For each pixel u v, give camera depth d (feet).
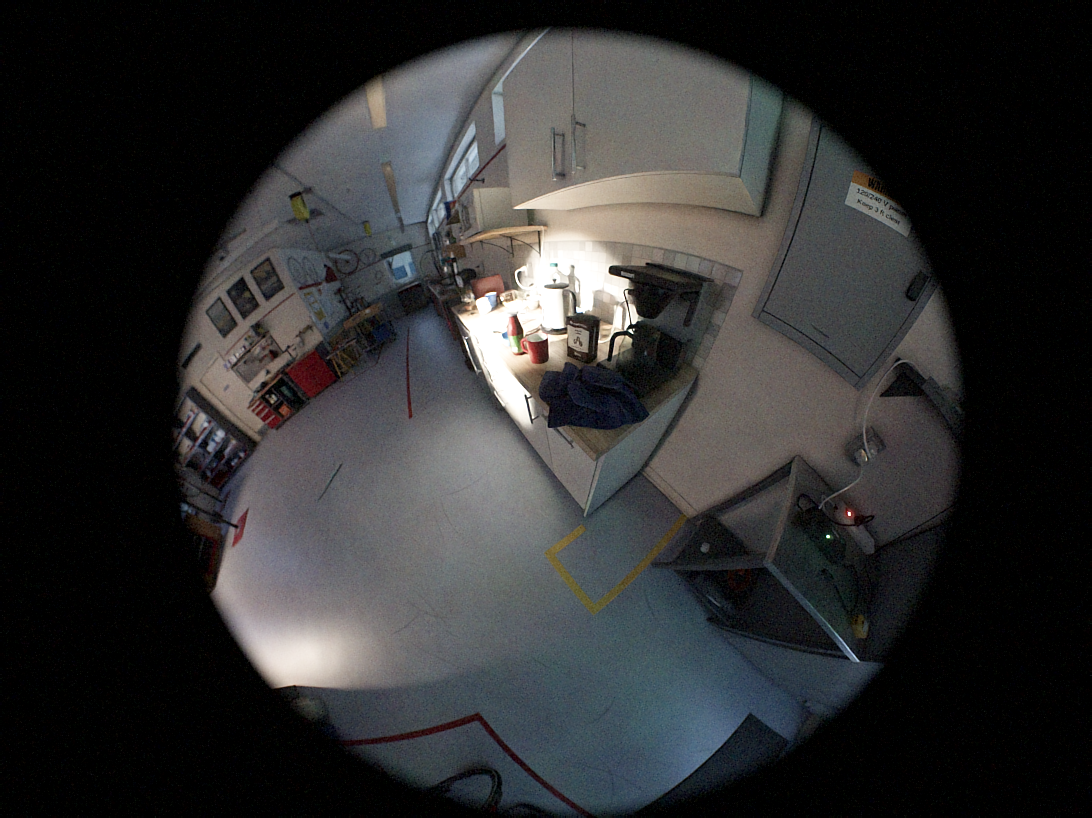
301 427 5.594
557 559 3.346
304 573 1.894
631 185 0.949
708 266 1.429
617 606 2.720
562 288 2.274
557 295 2.341
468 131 1.741
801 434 1.358
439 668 1.663
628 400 1.766
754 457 2.020
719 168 0.386
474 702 1.313
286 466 3.965
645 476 4.460
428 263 14.428
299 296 4.197
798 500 1.091
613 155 0.678
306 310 5.007
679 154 0.450
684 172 0.540
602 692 1.608
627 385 1.845
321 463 4.346
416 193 5.110
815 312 0.707
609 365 2.011
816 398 1.102
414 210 7.434
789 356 1.215
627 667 1.913
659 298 1.241
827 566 0.646
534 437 3.767
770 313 1.034
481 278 3.944
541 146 0.878
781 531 0.986
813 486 1.156
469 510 3.936
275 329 3.751
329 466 4.312
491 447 5.040
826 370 0.926
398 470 4.477
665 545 3.407
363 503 3.708
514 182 1.434
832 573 0.586
